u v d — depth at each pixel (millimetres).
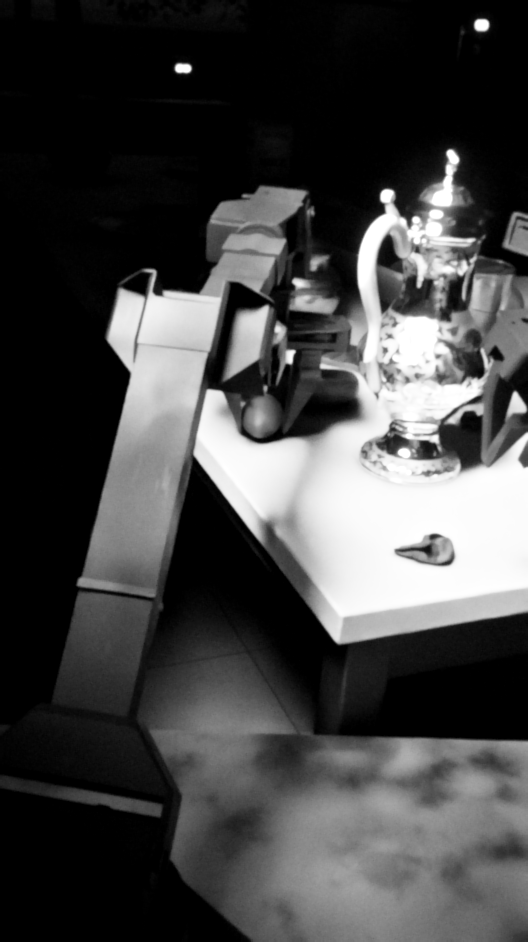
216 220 800
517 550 800
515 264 2437
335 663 765
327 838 662
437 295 842
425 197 826
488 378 670
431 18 4266
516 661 1955
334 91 4333
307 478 899
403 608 716
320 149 2732
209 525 2385
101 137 3746
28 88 3752
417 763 736
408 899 621
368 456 919
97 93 3933
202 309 566
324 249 1351
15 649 1881
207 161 1984
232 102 4193
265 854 646
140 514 525
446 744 757
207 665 1875
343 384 1041
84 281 1477
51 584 2098
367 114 4433
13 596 2046
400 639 762
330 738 755
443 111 4013
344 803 693
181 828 662
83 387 1760
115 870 457
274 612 2057
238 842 654
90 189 2203
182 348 558
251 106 4229
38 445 2745
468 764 738
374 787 709
